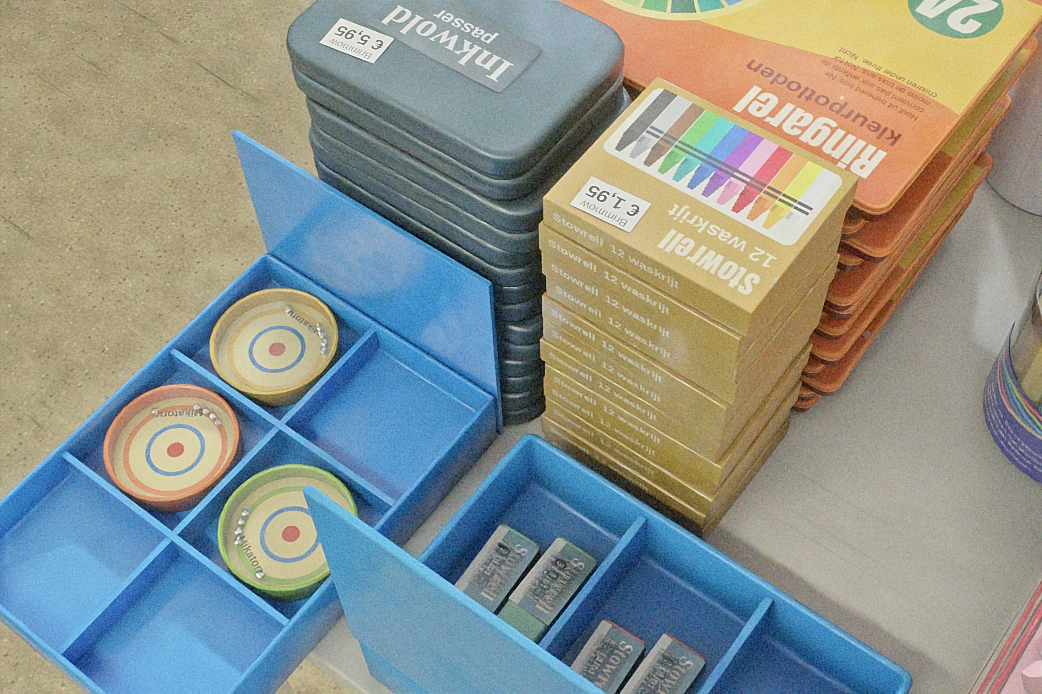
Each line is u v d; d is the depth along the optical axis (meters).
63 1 1.784
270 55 1.718
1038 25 0.589
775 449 0.667
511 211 0.539
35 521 0.636
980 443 0.665
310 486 0.464
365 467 0.647
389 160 0.563
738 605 0.608
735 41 0.587
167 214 1.579
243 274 0.688
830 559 0.634
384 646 0.549
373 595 0.502
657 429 0.583
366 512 0.634
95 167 1.622
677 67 0.580
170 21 1.757
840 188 0.509
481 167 0.525
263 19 1.755
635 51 0.586
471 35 0.553
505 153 0.518
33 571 0.622
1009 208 0.746
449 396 0.668
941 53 0.580
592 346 0.567
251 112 1.664
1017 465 0.651
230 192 1.594
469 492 0.658
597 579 0.587
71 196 1.598
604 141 0.525
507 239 0.552
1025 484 0.652
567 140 0.543
